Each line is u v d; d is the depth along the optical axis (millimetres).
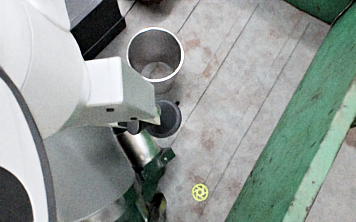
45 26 154
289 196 334
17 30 133
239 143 605
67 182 389
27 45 137
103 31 598
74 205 400
